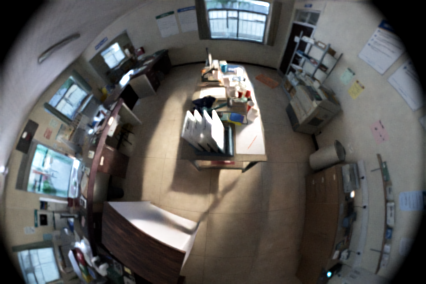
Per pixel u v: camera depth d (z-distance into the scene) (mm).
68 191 1635
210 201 1441
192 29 1619
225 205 1400
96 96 2891
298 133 1665
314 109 959
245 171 1411
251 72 2501
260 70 2563
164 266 448
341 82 480
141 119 2152
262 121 1819
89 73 1884
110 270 376
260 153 838
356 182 369
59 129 1214
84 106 2173
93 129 1133
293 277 592
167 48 2215
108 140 1609
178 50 2354
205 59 2755
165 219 1026
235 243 1165
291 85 1713
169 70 2833
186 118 675
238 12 975
